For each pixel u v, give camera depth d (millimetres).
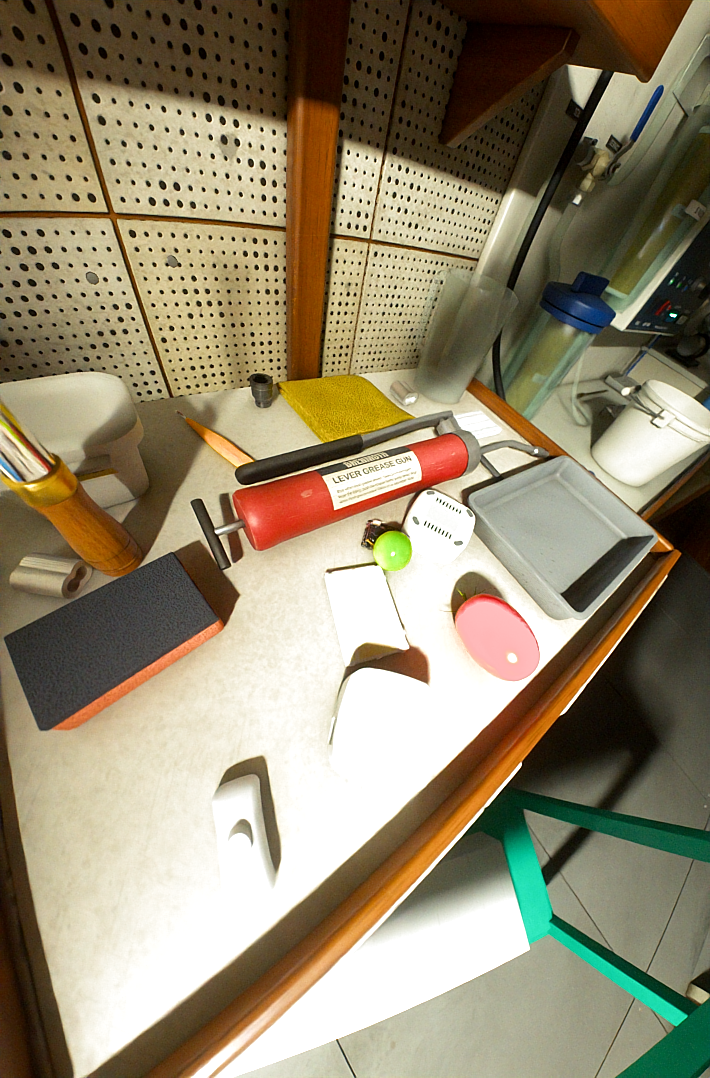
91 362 319
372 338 497
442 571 298
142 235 262
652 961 791
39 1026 109
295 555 272
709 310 1223
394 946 570
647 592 312
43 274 245
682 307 764
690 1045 179
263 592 246
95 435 197
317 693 214
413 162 324
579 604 291
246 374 431
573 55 229
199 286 319
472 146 337
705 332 1105
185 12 171
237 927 143
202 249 295
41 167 197
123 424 208
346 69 235
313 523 259
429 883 638
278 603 244
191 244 287
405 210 364
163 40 177
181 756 177
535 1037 666
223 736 188
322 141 254
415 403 468
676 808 1058
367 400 415
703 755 1200
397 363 571
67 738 169
